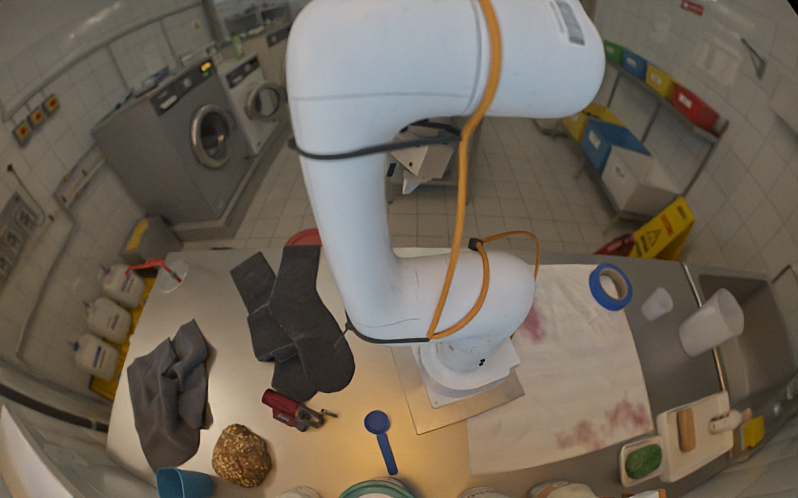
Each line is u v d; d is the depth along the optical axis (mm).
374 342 231
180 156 1326
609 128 1761
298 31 89
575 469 358
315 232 1534
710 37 483
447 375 384
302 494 334
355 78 97
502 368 383
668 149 1318
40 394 474
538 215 1863
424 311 221
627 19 1176
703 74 717
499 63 89
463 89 107
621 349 458
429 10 79
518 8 78
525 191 2003
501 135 2462
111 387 1201
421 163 342
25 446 132
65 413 345
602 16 1471
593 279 522
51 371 876
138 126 1083
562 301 528
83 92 866
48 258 904
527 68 95
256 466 377
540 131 2475
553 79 98
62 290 1029
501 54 86
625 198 1471
